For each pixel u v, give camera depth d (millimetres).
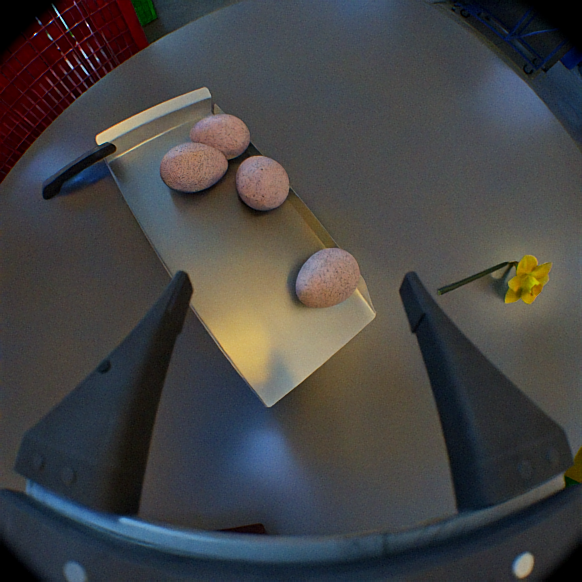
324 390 309
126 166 283
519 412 55
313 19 361
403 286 103
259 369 274
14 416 273
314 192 327
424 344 86
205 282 279
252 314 284
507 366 326
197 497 287
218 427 298
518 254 341
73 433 51
